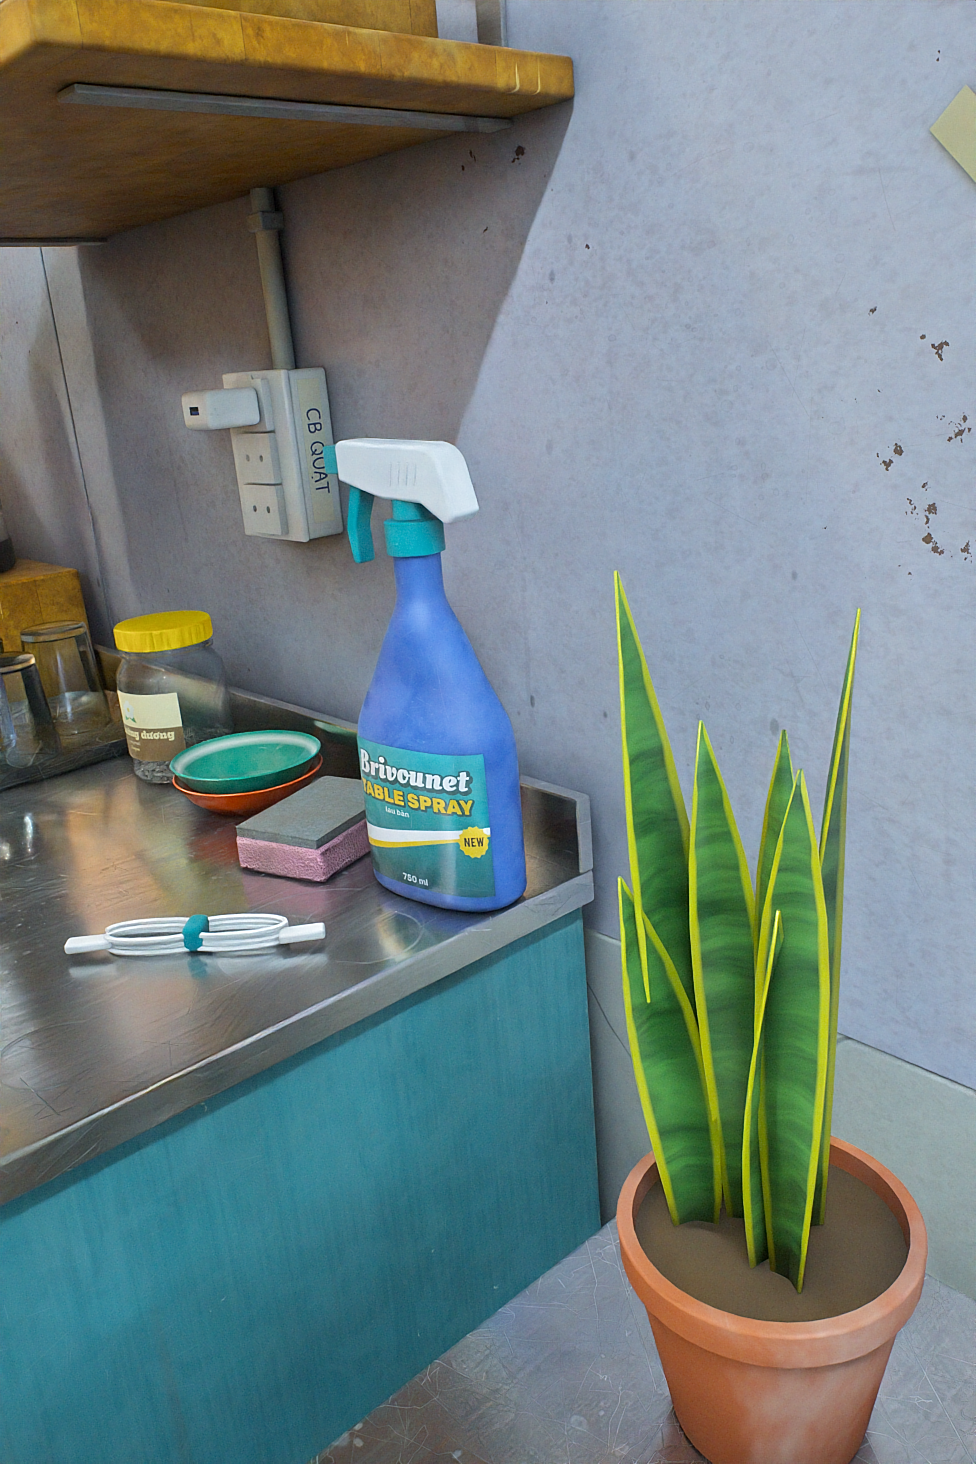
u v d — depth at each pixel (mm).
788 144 519
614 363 627
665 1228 405
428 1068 668
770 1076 354
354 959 637
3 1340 520
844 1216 403
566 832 714
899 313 502
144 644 896
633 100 573
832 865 361
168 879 757
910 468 517
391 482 627
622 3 563
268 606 974
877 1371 377
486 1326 465
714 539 609
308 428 822
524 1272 764
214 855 789
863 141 494
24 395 1239
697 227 566
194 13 458
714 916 374
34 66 452
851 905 607
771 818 334
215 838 818
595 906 762
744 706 624
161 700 903
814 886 320
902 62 473
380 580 843
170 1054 562
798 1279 372
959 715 532
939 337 492
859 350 520
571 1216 787
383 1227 668
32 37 424
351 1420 680
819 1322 352
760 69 519
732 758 640
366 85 529
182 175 726
